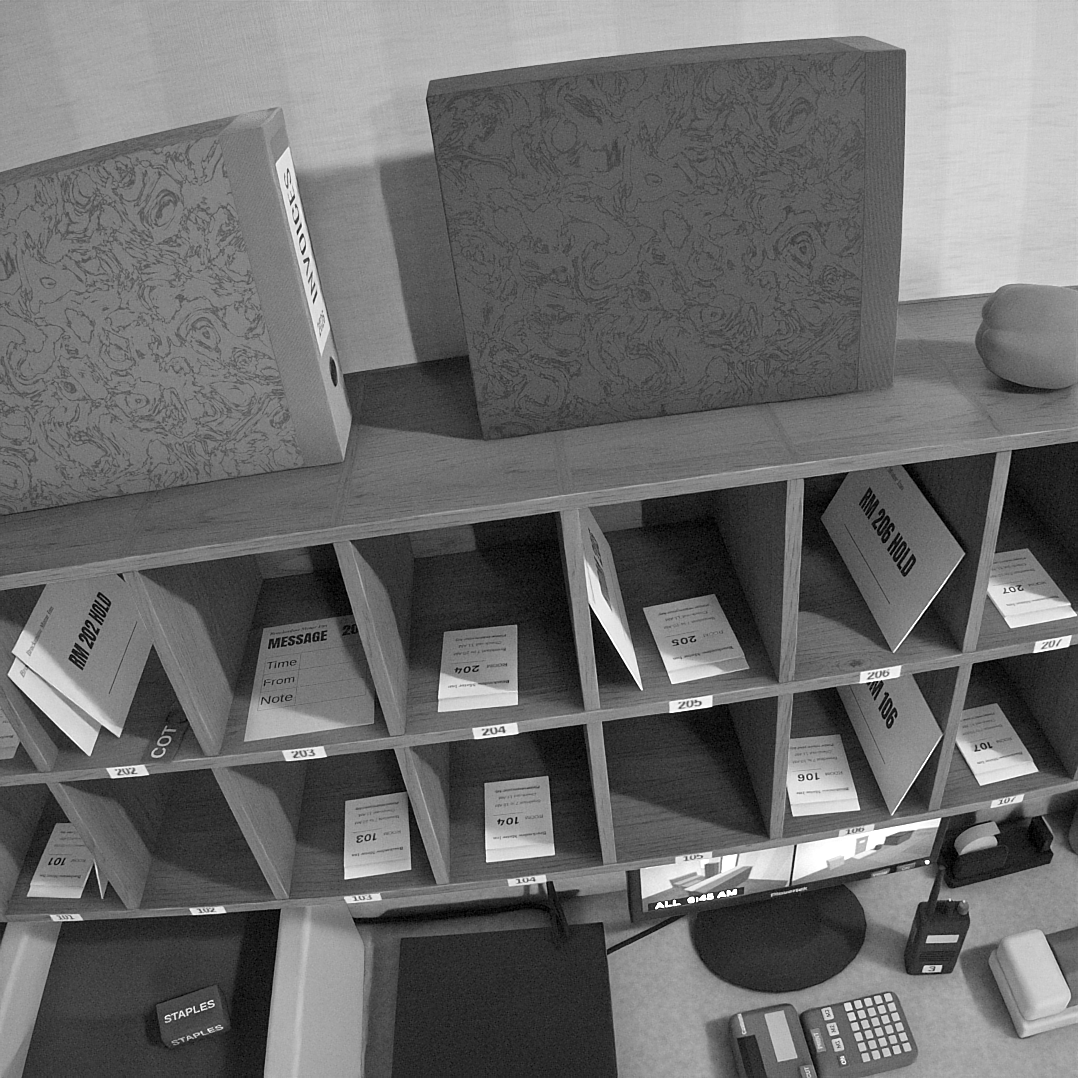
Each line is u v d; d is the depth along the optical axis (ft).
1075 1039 3.098
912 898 3.749
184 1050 2.975
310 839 2.948
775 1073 3.111
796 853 3.343
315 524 2.054
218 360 2.096
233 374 2.118
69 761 2.443
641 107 1.845
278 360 2.106
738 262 2.041
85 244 1.921
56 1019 3.092
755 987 3.513
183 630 2.299
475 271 2.022
